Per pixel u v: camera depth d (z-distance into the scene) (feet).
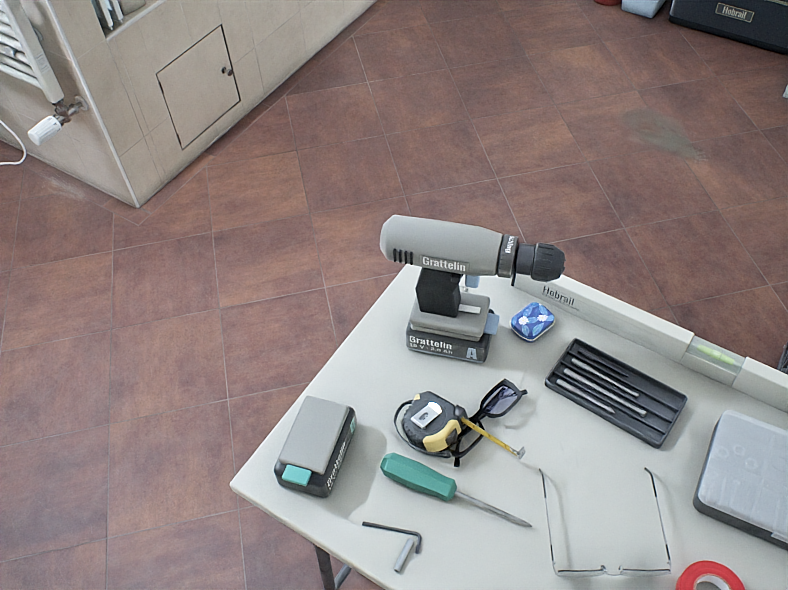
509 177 7.873
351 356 3.510
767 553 2.872
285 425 3.300
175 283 7.168
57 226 7.705
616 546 2.914
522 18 9.679
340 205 7.721
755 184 7.665
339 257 7.285
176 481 5.912
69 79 6.691
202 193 7.915
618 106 8.514
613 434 3.208
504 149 8.145
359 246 7.362
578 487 3.069
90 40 6.477
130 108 7.180
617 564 2.871
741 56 9.001
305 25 8.989
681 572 2.842
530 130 8.320
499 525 2.985
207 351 6.667
